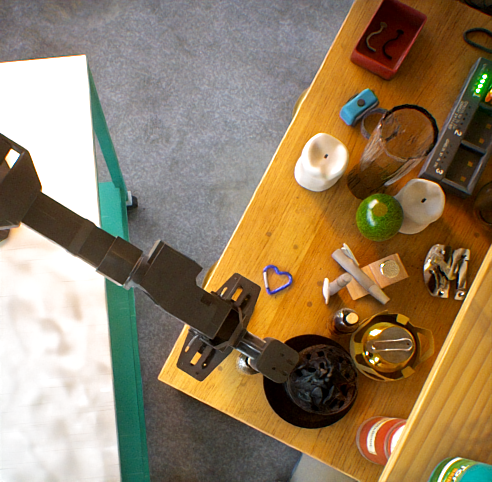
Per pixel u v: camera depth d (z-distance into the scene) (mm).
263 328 1045
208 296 742
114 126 1984
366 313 1046
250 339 831
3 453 1035
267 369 815
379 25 1099
